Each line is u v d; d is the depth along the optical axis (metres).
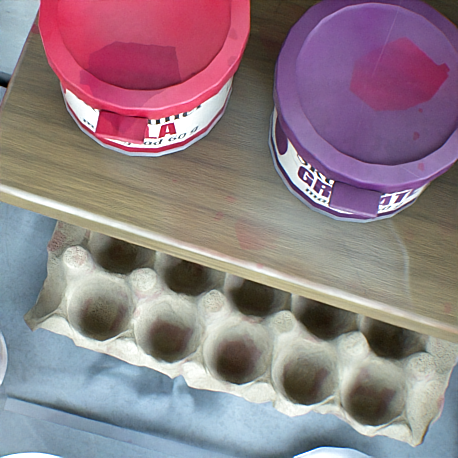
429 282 0.446
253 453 0.763
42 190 0.463
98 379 0.781
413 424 0.740
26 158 0.466
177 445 0.753
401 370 0.738
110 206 0.460
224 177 0.461
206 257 0.457
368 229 0.453
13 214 0.815
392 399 0.752
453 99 0.399
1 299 0.798
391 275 0.447
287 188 0.459
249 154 0.463
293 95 0.400
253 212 0.457
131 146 0.452
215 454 0.751
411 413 0.740
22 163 0.466
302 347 0.760
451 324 0.441
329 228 0.454
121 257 0.802
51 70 0.476
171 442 0.754
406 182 0.391
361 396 0.769
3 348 0.759
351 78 0.403
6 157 0.467
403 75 0.402
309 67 0.404
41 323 0.769
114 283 0.771
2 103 0.474
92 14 0.413
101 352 0.768
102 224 0.461
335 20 0.409
